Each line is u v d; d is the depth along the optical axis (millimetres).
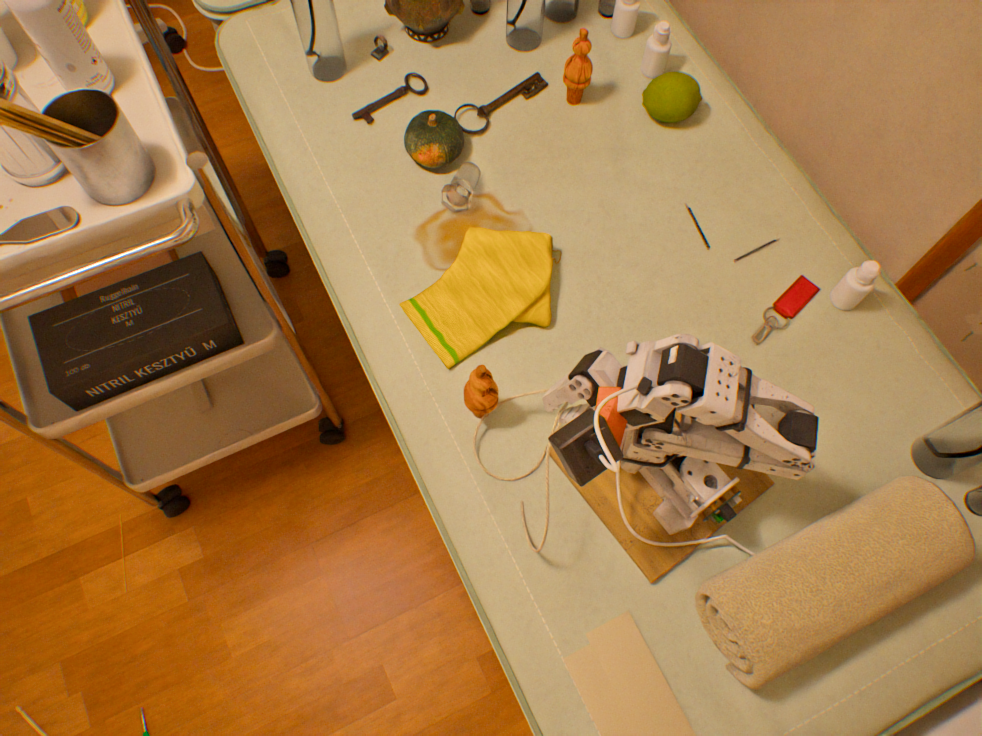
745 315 851
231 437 1276
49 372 941
